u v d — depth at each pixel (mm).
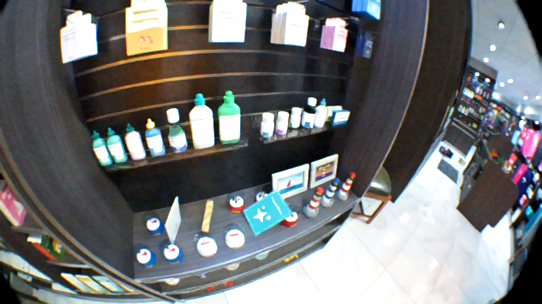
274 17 408
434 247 951
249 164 762
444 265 721
